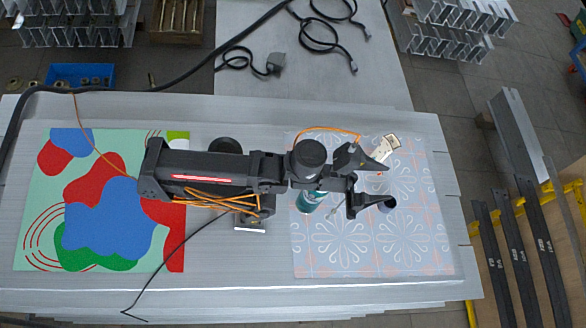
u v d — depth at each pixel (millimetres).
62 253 817
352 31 1798
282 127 1039
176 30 2566
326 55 1699
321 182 653
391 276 895
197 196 703
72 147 929
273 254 882
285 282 857
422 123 1148
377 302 890
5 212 839
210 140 992
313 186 652
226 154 659
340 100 1593
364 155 680
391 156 1045
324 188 662
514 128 2338
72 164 910
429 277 907
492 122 2505
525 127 2278
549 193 1445
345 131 549
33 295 795
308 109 1110
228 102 1083
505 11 2387
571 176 1316
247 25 1717
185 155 654
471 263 966
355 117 1120
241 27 1707
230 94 1531
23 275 787
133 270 823
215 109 1066
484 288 1889
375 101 1619
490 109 2544
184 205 902
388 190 996
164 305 826
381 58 1743
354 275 885
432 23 2393
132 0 2237
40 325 1159
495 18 2326
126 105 1035
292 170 619
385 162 1034
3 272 783
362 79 1665
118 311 984
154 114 1033
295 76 1618
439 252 939
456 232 1000
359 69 1689
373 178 1006
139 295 810
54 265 804
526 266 1502
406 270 907
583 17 3184
